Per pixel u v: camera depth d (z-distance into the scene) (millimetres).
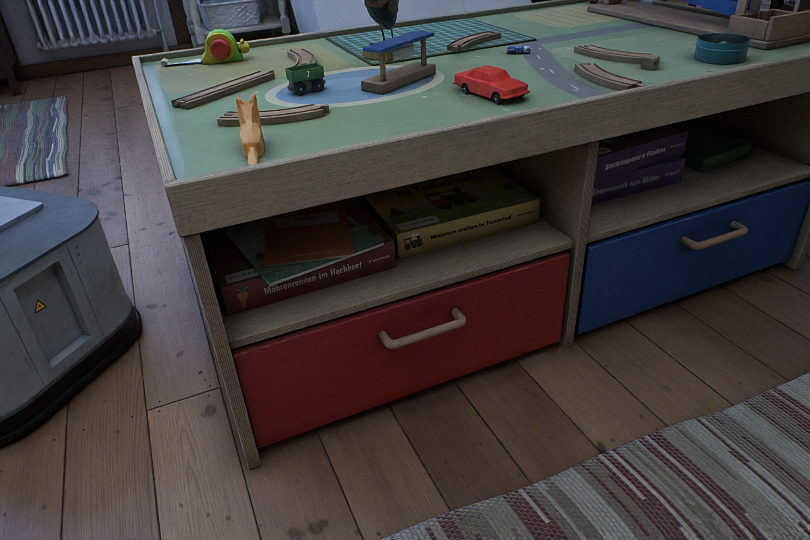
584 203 1077
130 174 2161
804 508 914
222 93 1094
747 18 1224
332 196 838
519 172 1239
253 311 981
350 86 1120
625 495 943
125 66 3570
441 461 1026
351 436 1082
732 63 1127
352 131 912
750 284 1421
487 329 1132
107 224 1835
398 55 1085
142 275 1577
